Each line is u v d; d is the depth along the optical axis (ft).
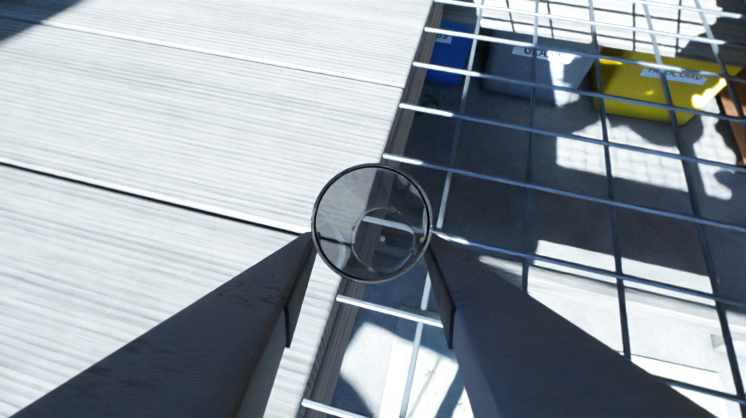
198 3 1.201
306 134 0.893
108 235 0.740
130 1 1.204
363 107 0.945
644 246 3.915
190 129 0.898
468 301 0.339
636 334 3.420
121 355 0.261
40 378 0.597
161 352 0.264
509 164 4.502
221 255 0.719
